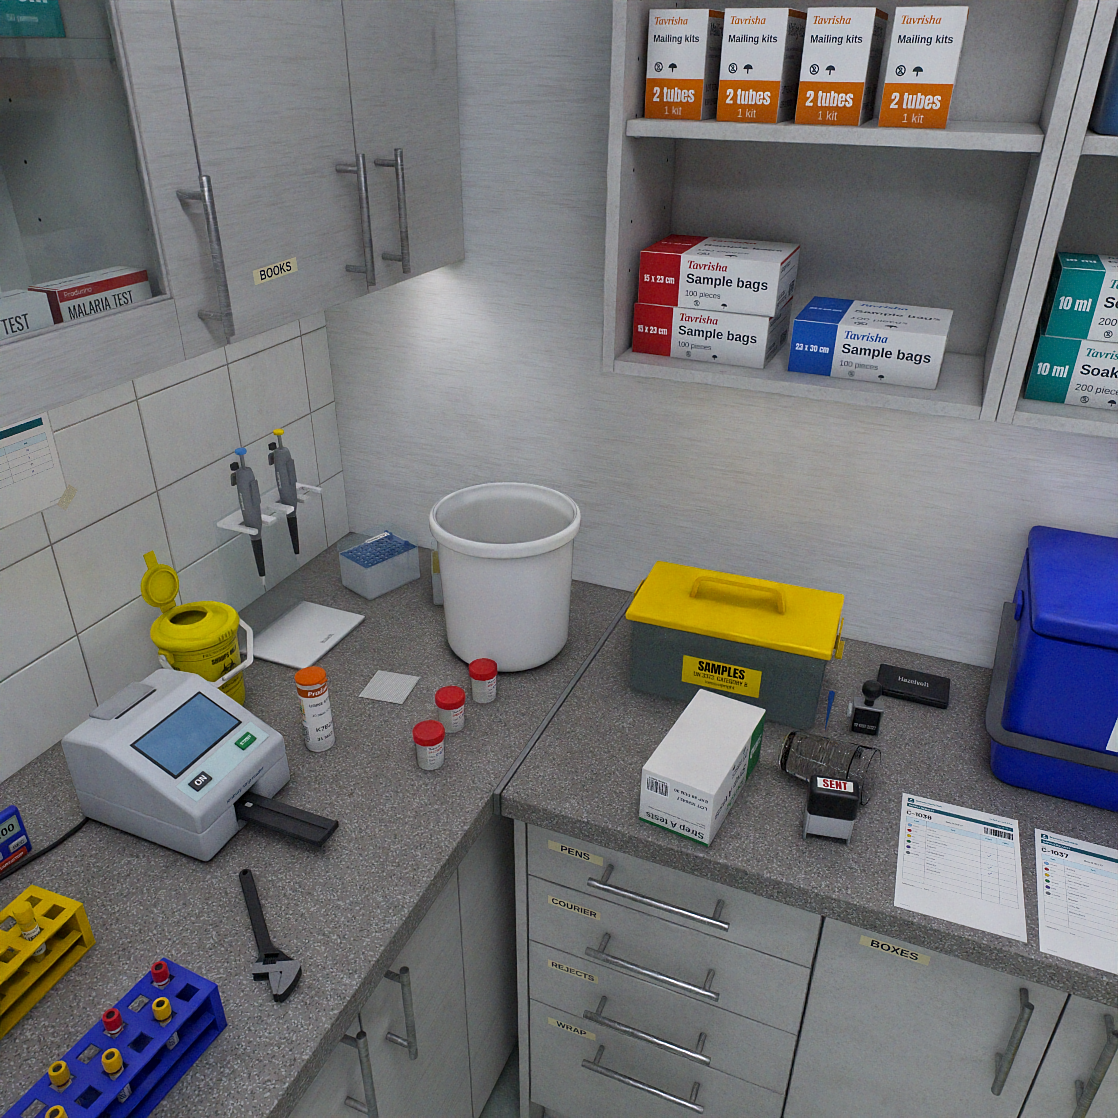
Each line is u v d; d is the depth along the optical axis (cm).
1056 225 101.6
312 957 104.7
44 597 130.2
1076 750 123.3
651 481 165.5
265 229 112.4
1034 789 129.1
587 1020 150.1
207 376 151.1
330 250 124.7
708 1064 136.0
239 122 105.2
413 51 133.5
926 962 117.2
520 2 138.4
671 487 164.5
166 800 112.9
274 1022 97.6
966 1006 117.9
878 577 156.9
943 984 117.7
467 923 140.3
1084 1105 111.9
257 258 112.1
